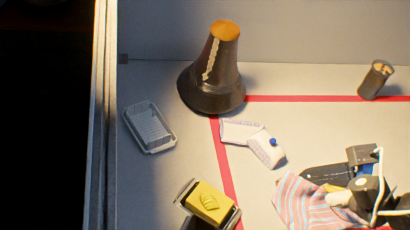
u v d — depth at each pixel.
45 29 1.380
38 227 1.782
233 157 1.226
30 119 1.754
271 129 1.323
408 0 1.405
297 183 1.146
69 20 1.403
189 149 1.221
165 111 1.306
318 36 1.478
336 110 1.428
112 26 0.650
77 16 1.424
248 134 1.286
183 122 1.287
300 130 1.340
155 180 1.133
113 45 0.621
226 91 1.275
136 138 1.187
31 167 1.970
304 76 1.523
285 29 1.432
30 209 1.830
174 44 1.418
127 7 1.277
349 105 1.455
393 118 1.444
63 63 1.529
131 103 1.307
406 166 1.306
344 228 1.113
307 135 1.330
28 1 1.340
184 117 1.301
